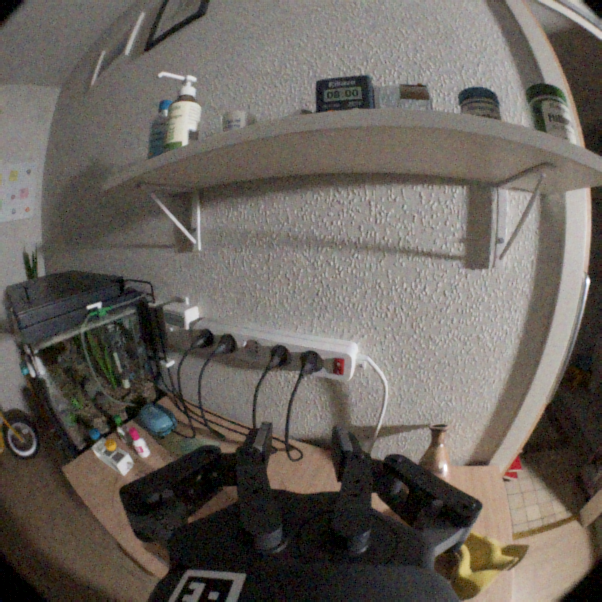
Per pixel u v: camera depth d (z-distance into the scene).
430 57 0.232
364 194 0.332
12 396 0.740
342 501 0.063
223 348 0.409
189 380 0.575
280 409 0.481
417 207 0.309
